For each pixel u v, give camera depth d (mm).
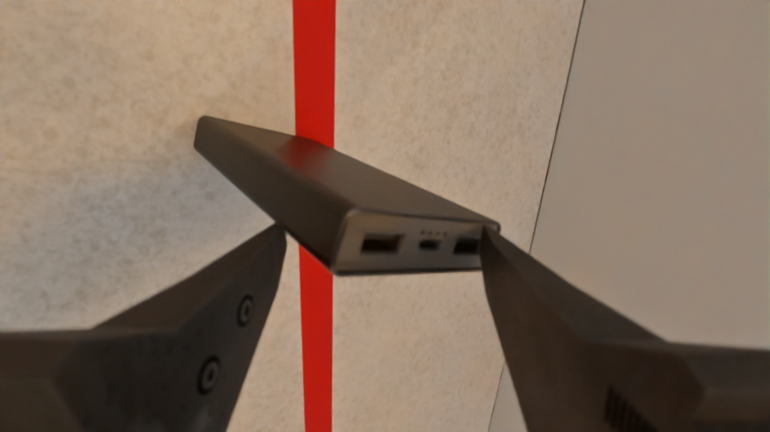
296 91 211
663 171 318
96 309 188
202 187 199
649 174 327
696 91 290
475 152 321
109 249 182
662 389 54
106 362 56
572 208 388
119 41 158
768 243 273
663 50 301
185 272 208
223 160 154
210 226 208
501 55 300
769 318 280
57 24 145
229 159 149
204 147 174
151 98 172
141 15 160
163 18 165
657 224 329
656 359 56
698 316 317
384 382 354
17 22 138
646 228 337
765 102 260
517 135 348
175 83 176
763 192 270
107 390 57
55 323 179
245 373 102
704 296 311
